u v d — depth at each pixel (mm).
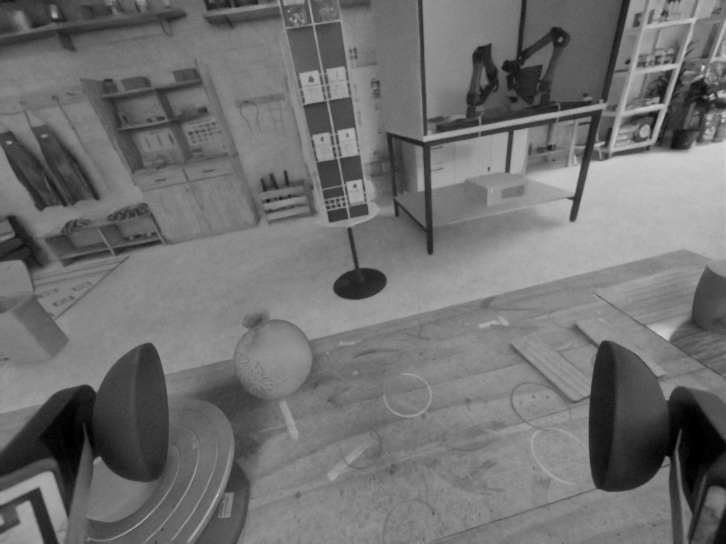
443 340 549
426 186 2061
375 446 401
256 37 2936
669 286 578
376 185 3911
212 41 2888
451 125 1893
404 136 2252
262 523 343
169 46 2846
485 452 374
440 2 2375
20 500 53
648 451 64
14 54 2664
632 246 2028
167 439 99
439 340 551
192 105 3113
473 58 1871
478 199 2569
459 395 448
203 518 261
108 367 1752
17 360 1871
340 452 401
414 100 1875
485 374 473
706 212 2278
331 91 1398
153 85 2969
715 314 452
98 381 1660
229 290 2338
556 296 607
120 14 2570
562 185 3257
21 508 53
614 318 532
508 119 1944
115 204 3438
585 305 572
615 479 66
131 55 2825
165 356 1763
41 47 2676
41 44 2667
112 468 73
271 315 1964
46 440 64
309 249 2786
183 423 350
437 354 523
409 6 1632
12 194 3194
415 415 430
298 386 467
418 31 1602
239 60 3001
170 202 3230
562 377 438
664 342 472
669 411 71
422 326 590
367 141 1582
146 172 3031
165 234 3386
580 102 1981
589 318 541
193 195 3239
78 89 2858
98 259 3438
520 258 2110
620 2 1779
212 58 2953
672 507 57
